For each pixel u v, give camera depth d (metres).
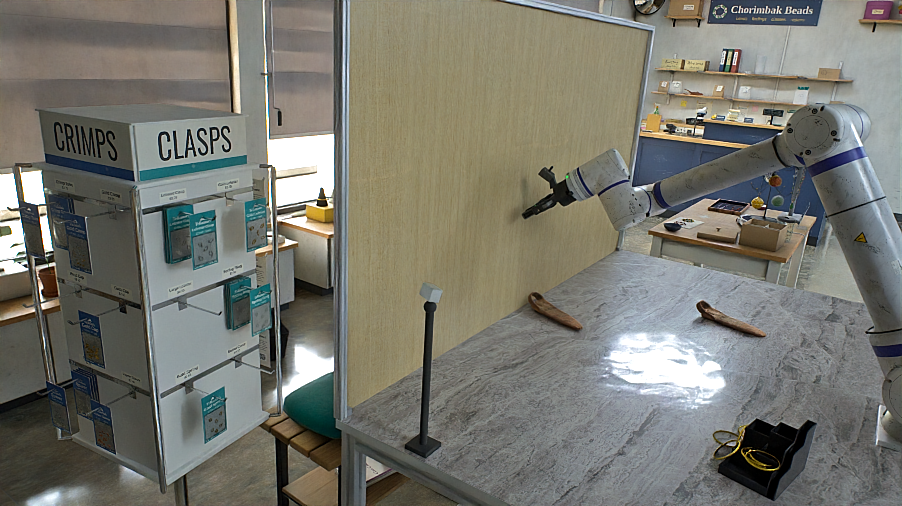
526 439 1.460
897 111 7.385
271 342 3.564
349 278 1.426
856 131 1.394
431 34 1.474
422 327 1.726
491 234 1.933
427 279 1.693
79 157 1.244
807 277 5.309
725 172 1.716
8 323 2.635
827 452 1.482
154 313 1.268
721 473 1.376
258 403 1.608
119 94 3.364
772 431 1.396
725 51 8.065
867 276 1.372
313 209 4.368
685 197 1.829
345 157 1.304
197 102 3.744
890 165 7.539
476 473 1.331
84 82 3.208
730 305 2.371
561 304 2.280
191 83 3.685
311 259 4.244
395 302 1.594
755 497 1.310
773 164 1.630
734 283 2.619
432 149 1.580
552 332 2.041
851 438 1.546
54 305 2.782
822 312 2.358
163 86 3.551
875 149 7.590
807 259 5.827
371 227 1.450
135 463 1.414
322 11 4.362
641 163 7.102
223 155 1.356
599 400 1.648
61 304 1.396
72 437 1.497
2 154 2.984
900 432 1.515
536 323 2.103
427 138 1.552
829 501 1.312
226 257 1.412
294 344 3.567
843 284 5.186
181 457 1.408
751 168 1.667
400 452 1.394
